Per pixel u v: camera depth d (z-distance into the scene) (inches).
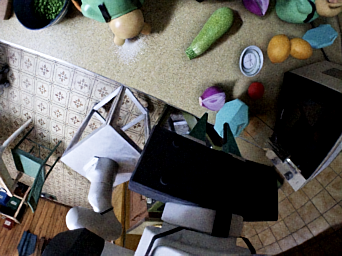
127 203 58.98
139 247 2.76
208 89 13.24
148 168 3.23
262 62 12.56
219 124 15.03
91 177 23.35
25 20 6.73
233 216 2.67
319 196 15.10
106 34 10.51
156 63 12.64
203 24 10.92
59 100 47.55
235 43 12.10
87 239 4.12
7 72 35.89
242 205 3.09
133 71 12.78
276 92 16.14
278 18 10.33
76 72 43.20
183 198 2.97
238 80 14.53
